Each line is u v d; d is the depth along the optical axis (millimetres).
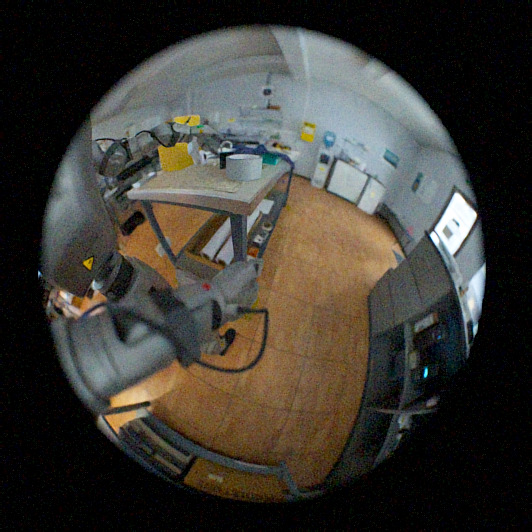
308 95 1154
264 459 224
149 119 1276
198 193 261
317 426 398
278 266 1159
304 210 1814
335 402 505
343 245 1454
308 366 694
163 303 81
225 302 133
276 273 1114
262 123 2032
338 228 1669
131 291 142
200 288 119
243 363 689
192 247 899
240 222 342
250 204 247
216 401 507
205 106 1696
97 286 87
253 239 1011
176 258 817
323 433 346
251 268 191
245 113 1874
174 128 165
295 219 1630
